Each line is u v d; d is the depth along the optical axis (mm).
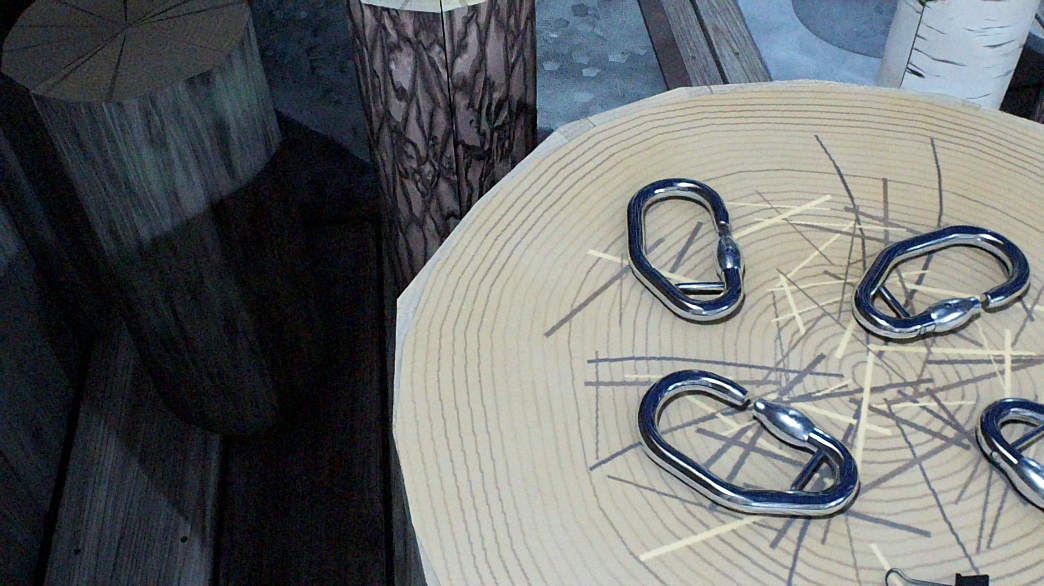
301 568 864
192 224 766
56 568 870
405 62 770
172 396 934
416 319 516
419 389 487
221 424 945
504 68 794
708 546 430
